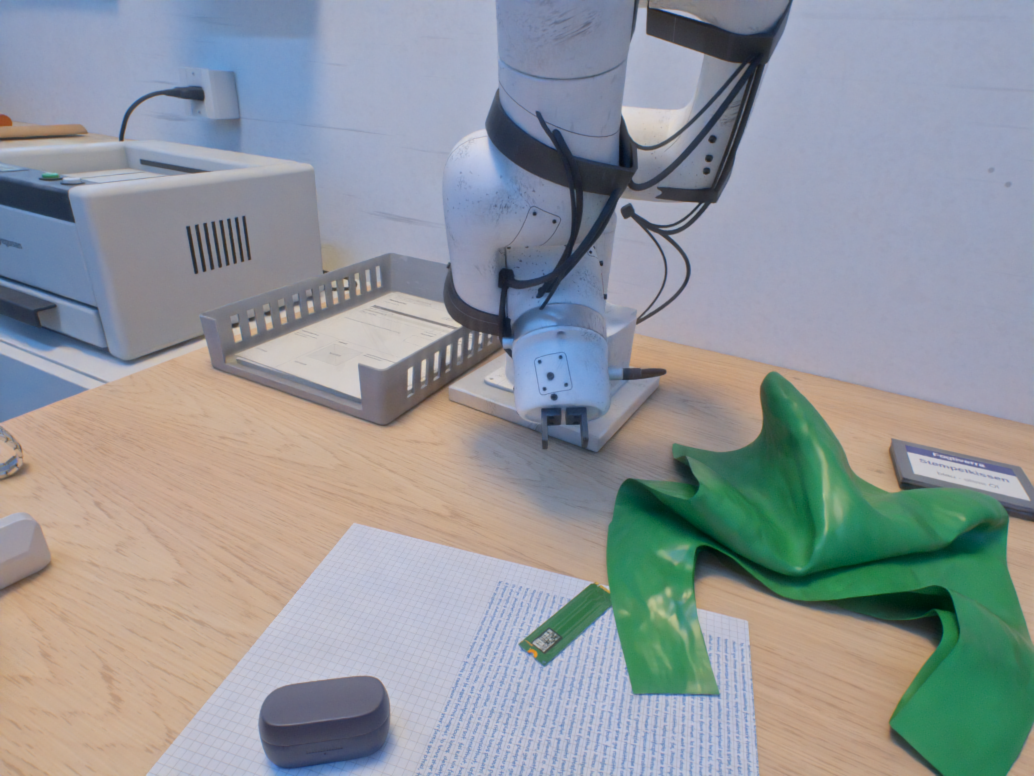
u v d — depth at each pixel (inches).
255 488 20.07
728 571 18.04
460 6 32.43
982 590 17.74
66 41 47.09
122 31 44.05
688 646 15.21
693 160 20.36
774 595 17.29
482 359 30.18
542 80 13.67
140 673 13.85
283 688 12.21
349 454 22.18
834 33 25.78
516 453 22.95
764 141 28.47
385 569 17.17
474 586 16.82
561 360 18.14
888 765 13.07
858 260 28.60
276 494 19.87
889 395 29.66
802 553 17.70
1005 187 25.19
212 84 39.71
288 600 16.00
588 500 20.66
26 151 33.76
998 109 24.36
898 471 22.80
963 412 28.53
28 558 15.79
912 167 26.33
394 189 38.73
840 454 19.07
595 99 14.09
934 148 25.74
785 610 16.82
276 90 39.92
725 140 19.08
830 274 29.36
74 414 23.37
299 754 11.82
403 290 37.76
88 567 16.56
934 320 28.14
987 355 27.73
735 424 26.07
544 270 19.01
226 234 31.61
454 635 15.31
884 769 12.98
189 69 39.90
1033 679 14.74
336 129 38.97
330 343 29.71
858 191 27.55
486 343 29.93
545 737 13.09
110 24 44.32
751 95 17.06
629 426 25.32
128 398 24.70
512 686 14.14
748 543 17.20
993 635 15.10
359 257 42.16
